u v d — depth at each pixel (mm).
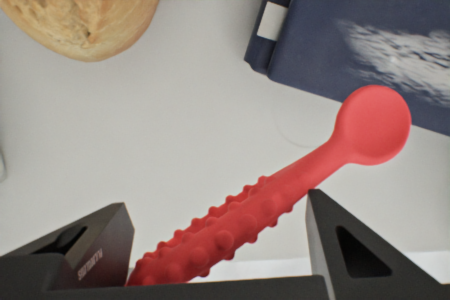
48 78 271
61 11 189
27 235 317
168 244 140
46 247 101
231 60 272
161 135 290
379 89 160
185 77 275
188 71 273
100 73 271
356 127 152
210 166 301
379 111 162
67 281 85
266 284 74
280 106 285
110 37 211
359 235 111
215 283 75
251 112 286
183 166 300
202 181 305
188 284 76
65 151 291
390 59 231
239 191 310
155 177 302
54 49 221
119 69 271
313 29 224
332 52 229
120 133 288
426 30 226
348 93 239
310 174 128
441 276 464
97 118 283
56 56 266
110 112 282
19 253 98
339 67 232
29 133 285
